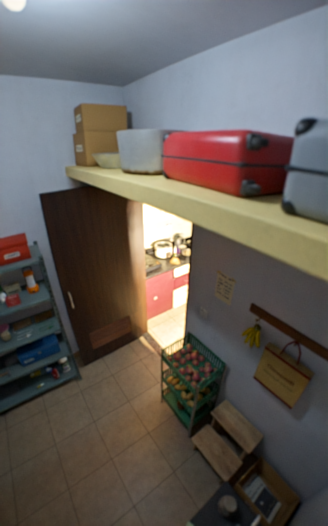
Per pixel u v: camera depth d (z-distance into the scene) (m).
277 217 0.496
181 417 1.881
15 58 1.066
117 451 1.783
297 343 1.050
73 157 1.808
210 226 0.621
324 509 0.970
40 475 1.576
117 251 2.262
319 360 1.038
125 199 2.088
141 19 0.779
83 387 2.332
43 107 1.516
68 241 1.887
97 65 1.263
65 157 1.768
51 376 2.291
